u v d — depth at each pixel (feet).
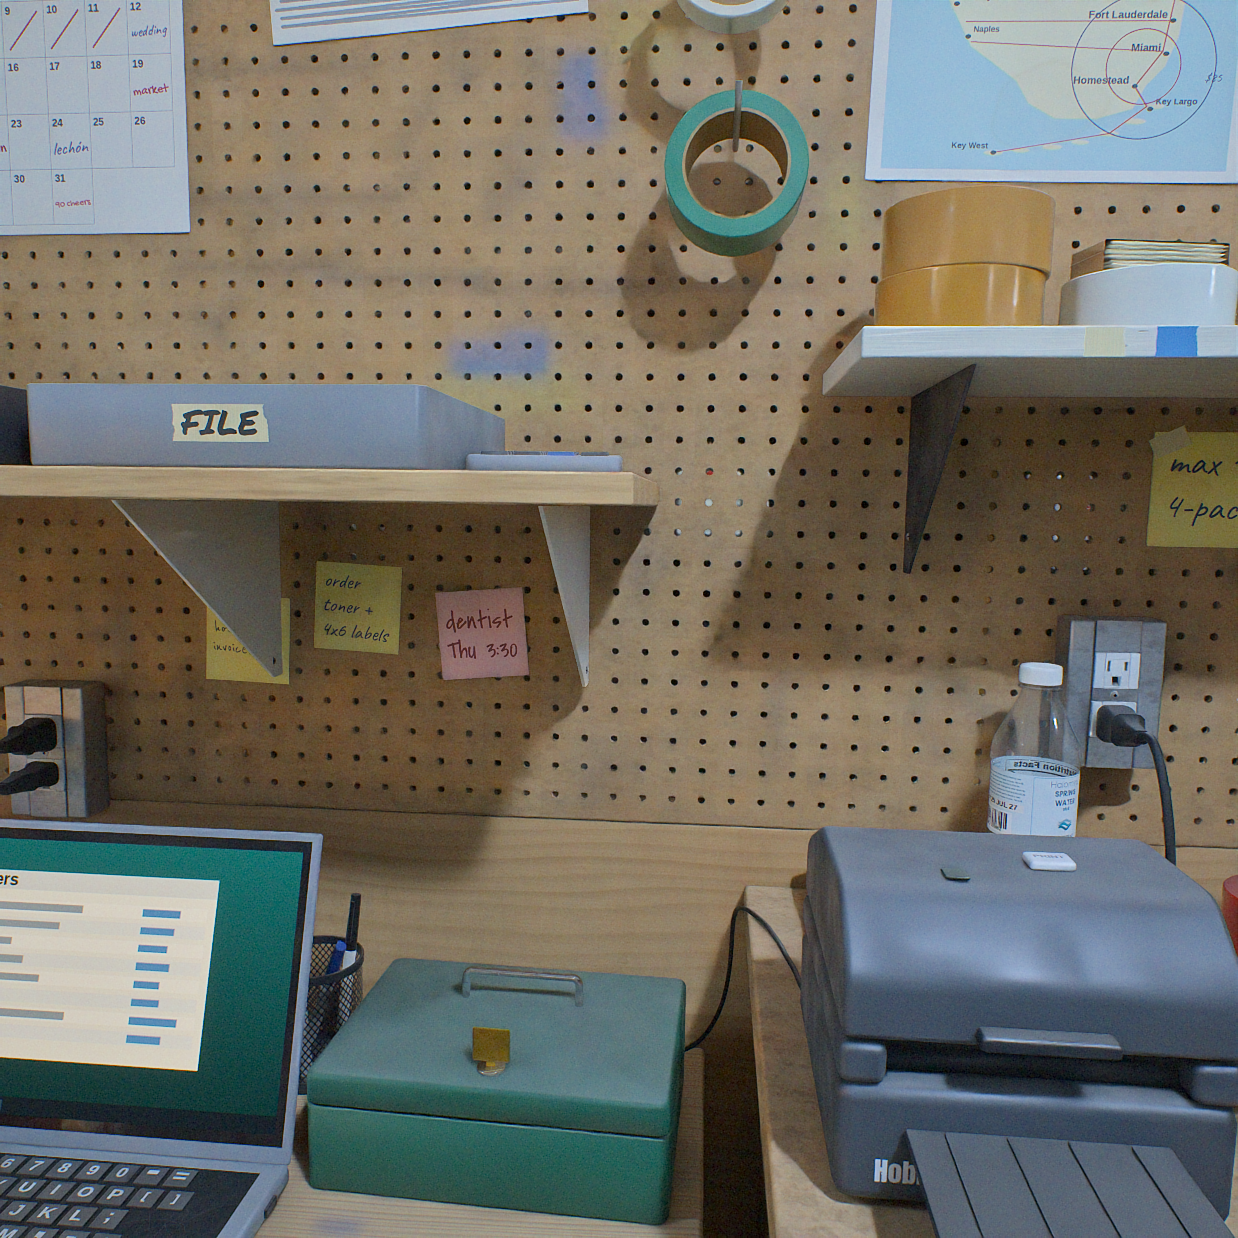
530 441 2.722
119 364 2.808
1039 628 2.650
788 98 2.555
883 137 2.540
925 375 2.183
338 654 2.846
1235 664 2.612
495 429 2.526
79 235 2.775
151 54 2.694
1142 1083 1.482
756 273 2.613
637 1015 2.474
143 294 2.778
